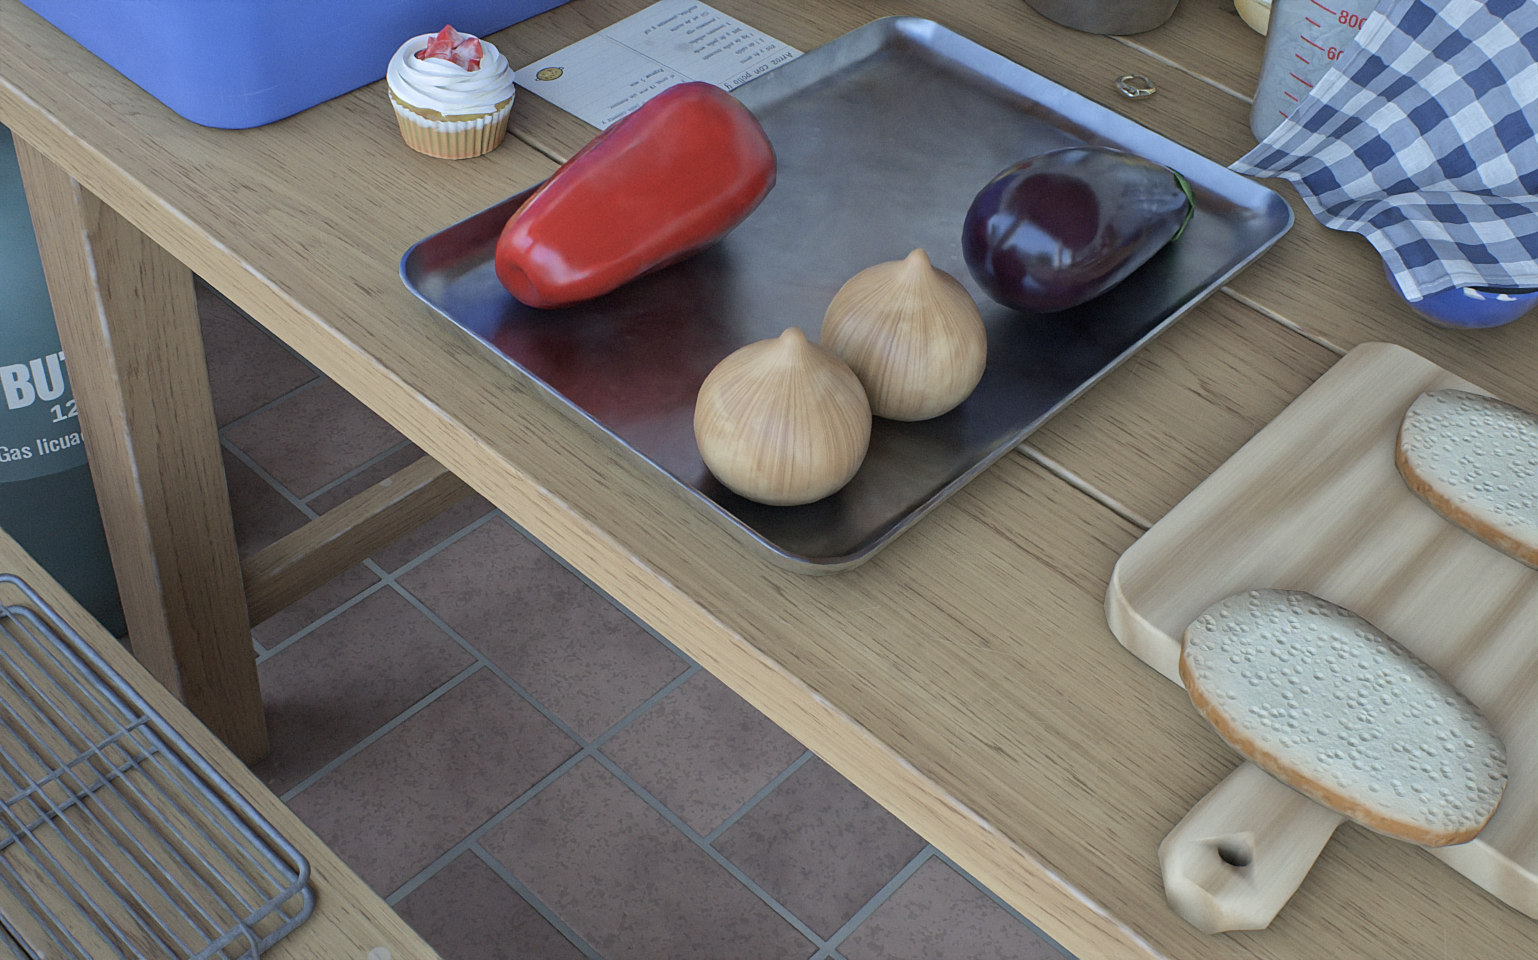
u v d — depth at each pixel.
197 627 1.361
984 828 0.625
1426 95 0.917
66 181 1.062
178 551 1.299
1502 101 0.907
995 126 0.971
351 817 1.487
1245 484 0.741
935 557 0.722
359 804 1.498
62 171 1.059
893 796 0.655
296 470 1.794
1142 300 0.861
